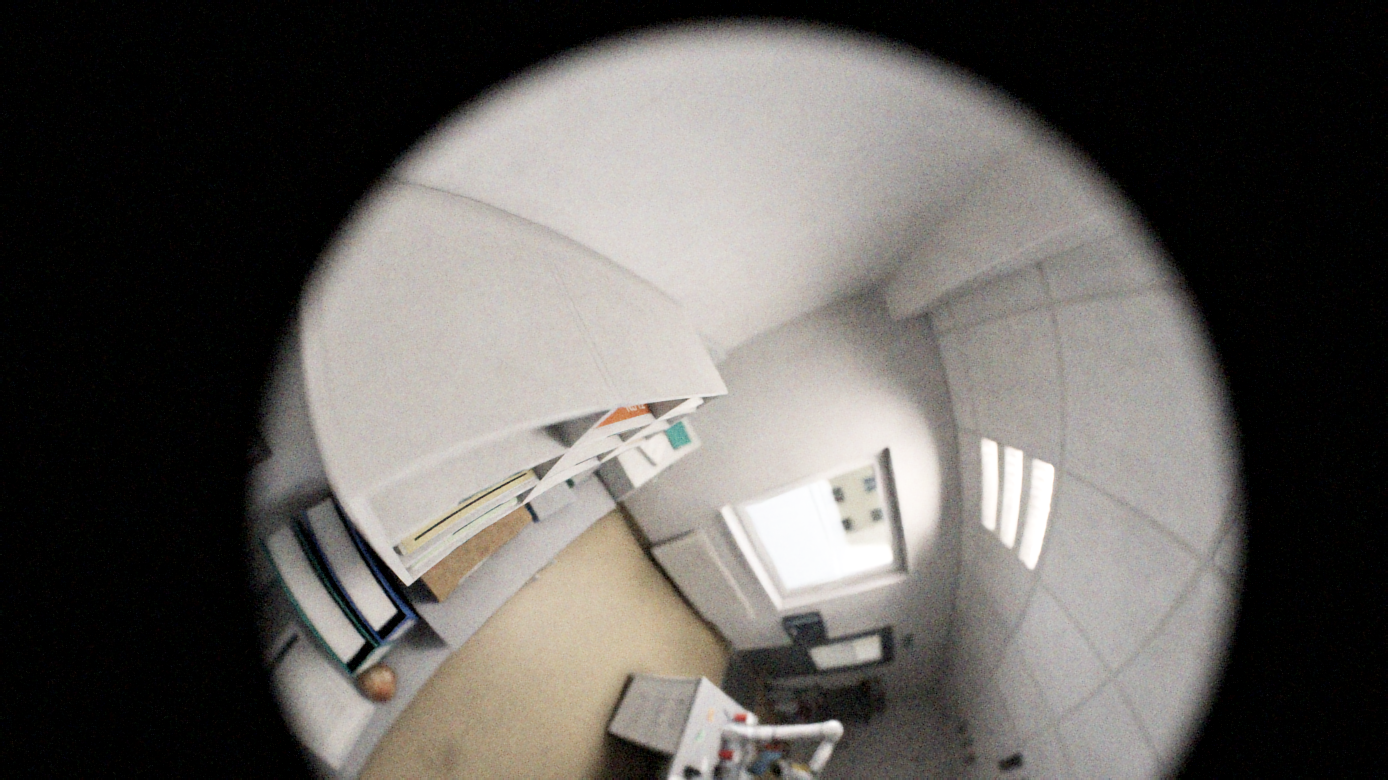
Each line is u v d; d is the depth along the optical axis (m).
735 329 0.943
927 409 1.181
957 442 1.212
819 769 0.846
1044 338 0.331
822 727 1.007
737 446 1.559
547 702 0.941
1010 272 0.291
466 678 0.613
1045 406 0.457
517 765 0.601
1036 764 0.438
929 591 1.866
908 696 3.051
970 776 1.221
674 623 2.190
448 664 0.560
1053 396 0.403
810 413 1.364
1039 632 0.675
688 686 1.282
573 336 0.177
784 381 1.295
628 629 1.703
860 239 0.419
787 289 0.693
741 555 2.024
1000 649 1.062
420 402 0.058
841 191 0.221
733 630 2.627
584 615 1.411
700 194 0.189
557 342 0.158
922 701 2.857
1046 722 0.484
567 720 0.988
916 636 2.211
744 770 1.163
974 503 1.226
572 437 0.256
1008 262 0.228
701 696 1.204
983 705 1.244
